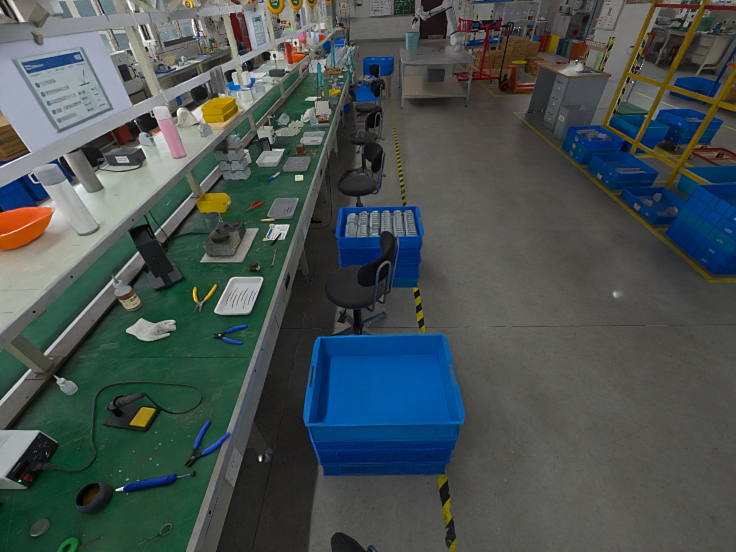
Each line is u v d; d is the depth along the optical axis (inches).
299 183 88.17
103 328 50.90
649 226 119.18
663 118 174.17
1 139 135.90
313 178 90.15
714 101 116.19
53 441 36.65
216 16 364.26
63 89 47.05
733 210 92.75
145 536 30.81
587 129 172.19
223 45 367.62
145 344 48.22
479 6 409.71
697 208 103.19
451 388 51.62
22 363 46.39
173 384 42.80
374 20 593.19
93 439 37.89
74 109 48.70
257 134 121.44
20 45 41.50
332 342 60.07
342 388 57.43
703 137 163.24
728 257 94.32
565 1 565.36
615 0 173.93
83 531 31.27
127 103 59.16
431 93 247.64
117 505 32.80
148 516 32.00
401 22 594.38
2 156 136.66
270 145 105.46
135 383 43.30
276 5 69.00
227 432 37.50
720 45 291.72
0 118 146.18
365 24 597.21
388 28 600.45
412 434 49.58
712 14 317.16
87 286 58.69
